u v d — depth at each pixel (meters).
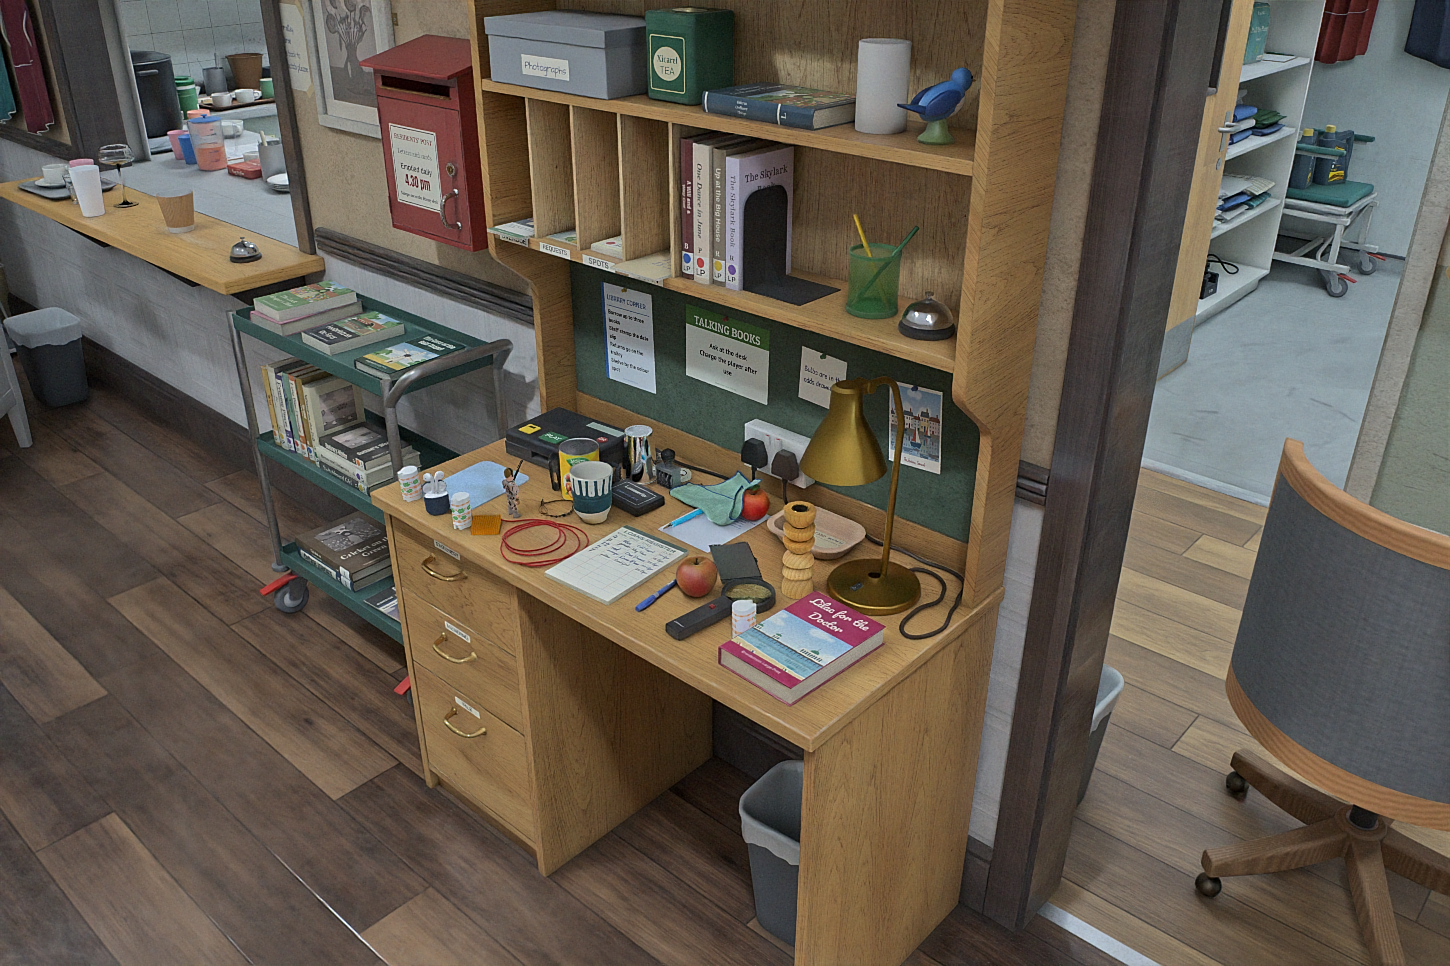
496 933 2.287
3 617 3.246
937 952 2.248
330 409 2.914
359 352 2.724
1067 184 1.695
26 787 2.636
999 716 2.144
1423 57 5.600
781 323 2.116
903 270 1.902
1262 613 2.116
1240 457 4.163
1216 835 2.520
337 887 2.387
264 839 2.504
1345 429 4.378
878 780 1.873
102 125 4.125
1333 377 4.834
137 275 4.179
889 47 1.636
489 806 2.479
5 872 2.407
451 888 2.388
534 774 2.286
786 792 2.298
